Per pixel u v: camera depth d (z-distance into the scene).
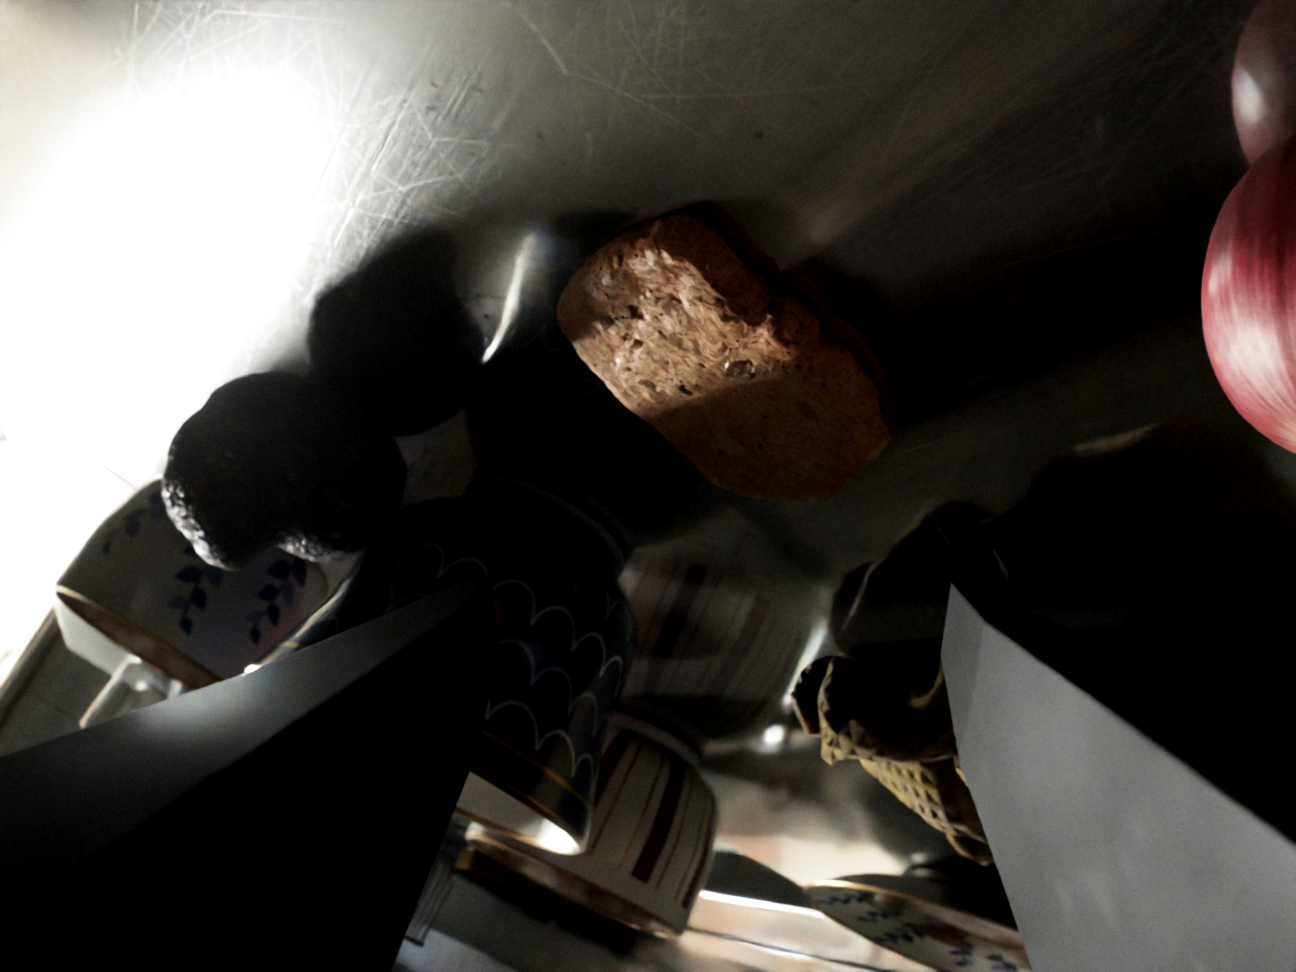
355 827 0.085
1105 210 0.118
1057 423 0.153
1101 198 0.117
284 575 0.326
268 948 0.071
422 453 0.262
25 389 0.379
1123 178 0.114
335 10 0.144
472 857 1.055
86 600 0.299
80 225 0.238
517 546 0.227
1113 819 0.076
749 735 0.342
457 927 1.294
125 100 0.185
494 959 1.209
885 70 0.116
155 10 0.159
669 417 0.187
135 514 0.315
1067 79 0.106
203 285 0.236
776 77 0.123
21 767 0.064
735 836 0.484
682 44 0.125
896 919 0.440
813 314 0.156
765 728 0.329
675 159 0.142
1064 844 0.084
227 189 0.197
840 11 0.112
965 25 0.107
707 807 0.364
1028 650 0.092
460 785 0.109
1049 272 0.130
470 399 0.227
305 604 0.334
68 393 0.356
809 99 0.124
